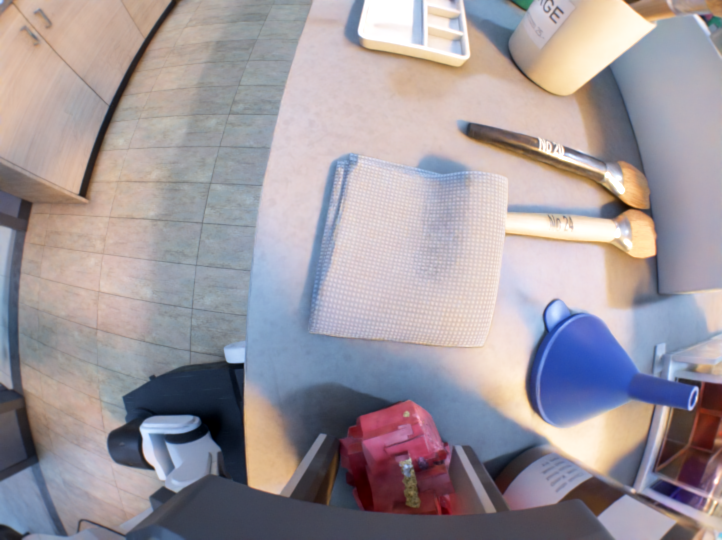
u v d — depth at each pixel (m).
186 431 0.600
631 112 0.213
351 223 0.153
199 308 0.957
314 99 0.169
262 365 0.142
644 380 0.104
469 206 0.145
